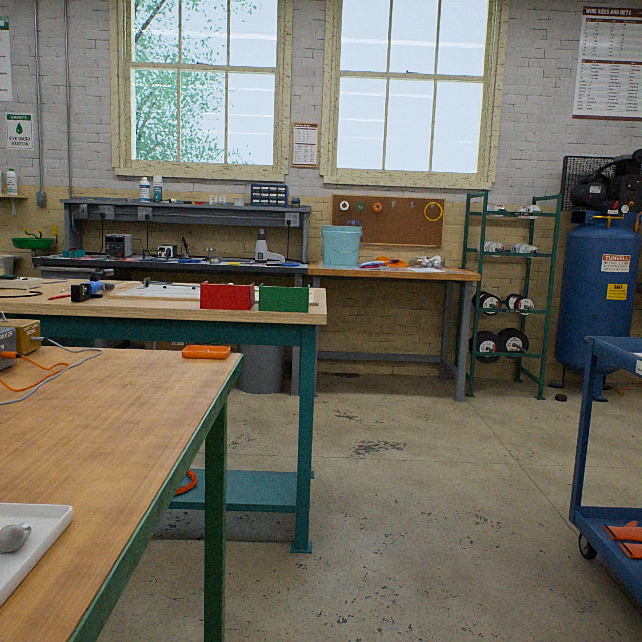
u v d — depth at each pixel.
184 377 1.178
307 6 4.469
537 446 3.417
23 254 4.751
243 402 4.023
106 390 1.072
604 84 4.563
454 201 4.702
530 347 4.891
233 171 4.709
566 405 4.242
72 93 4.559
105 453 0.791
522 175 4.673
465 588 2.048
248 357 4.188
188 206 4.401
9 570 0.521
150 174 4.624
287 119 4.582
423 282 4.725
